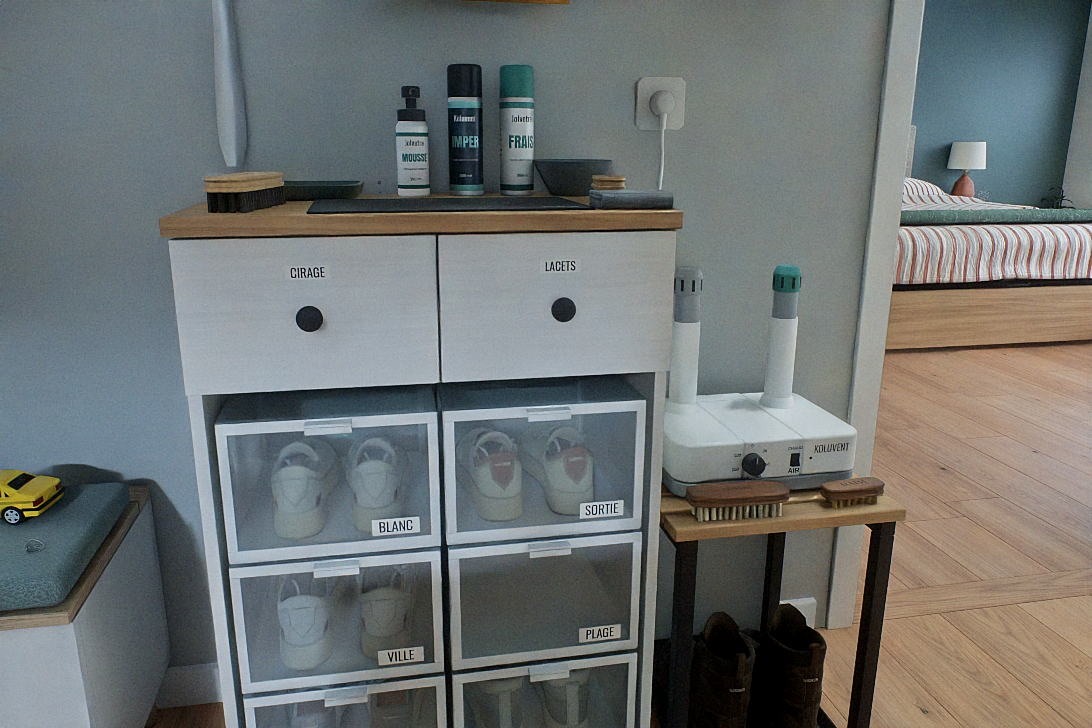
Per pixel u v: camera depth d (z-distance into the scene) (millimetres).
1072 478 2430
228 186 914
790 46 1360
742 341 1481
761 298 1466
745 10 1330
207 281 915
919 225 3949
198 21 1182
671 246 1010
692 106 1354
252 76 1215
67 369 1269
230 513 1004
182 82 1198
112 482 1327
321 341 957
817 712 1305
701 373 1481
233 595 1033
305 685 1084
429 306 971
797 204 1434
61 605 984
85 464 1311
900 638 1643
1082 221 4191
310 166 1262
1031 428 2856
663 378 1074
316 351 959
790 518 1175
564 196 1235
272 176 1006
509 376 1013
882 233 1467
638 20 1302
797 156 1411
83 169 1202
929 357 3797
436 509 1056
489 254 969
